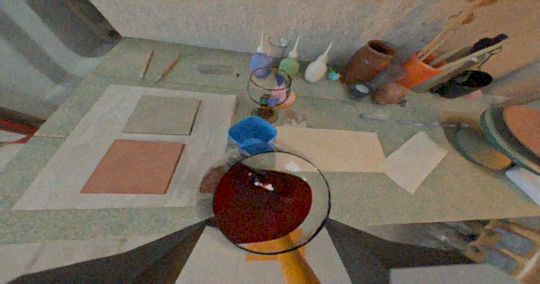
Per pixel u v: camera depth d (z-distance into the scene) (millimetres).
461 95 470
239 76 402
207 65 396
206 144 280
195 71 384
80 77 1264
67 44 1236
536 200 362
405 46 439
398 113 438
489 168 388
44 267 736
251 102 366
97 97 306
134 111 278
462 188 349
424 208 309
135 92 307
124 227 218
